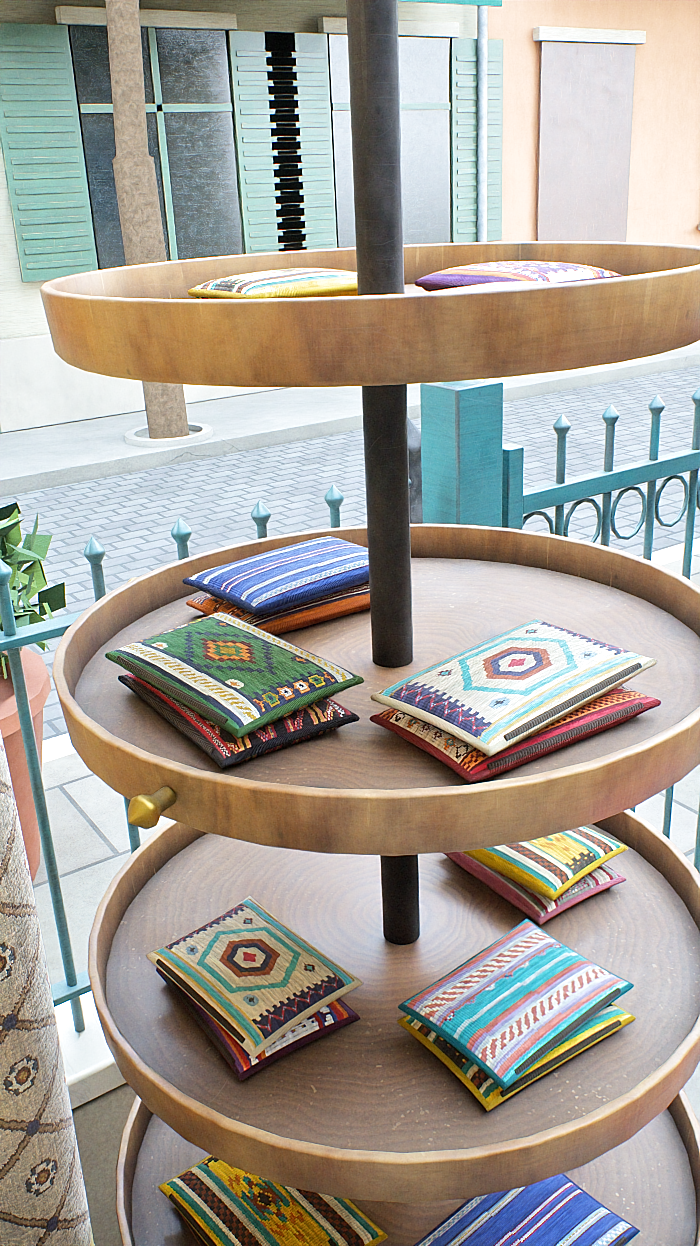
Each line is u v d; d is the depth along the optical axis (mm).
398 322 523
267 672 714
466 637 867
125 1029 839
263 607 850
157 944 932
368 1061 797
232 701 685
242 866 1034
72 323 614
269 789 601
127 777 663
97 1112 1319
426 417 1413
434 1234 903
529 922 875
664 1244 931
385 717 713
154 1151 1046
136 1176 1020
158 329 560
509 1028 761
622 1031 813
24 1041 1033
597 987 799
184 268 868
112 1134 1343
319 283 795
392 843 602
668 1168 1001
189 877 1021
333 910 964
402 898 899
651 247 791
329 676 715
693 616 857
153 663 743
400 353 530
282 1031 782
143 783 651
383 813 593
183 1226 969
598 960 887
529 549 1012
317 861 1036
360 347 530
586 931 922
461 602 939
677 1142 1028
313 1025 810
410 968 889
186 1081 787
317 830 605
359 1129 740
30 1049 1043
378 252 707
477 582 983
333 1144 729
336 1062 797
